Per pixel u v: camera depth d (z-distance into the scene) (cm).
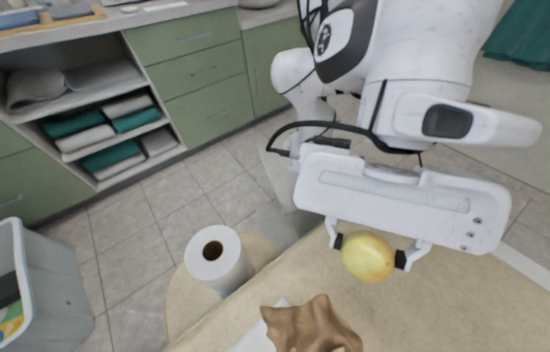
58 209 124.8
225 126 161.9
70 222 132.5
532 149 118.3
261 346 35.8
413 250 23.3
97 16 90.0
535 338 35.6
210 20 113.8
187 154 163.8
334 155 23.0
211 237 43.3
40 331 76.6
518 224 119.9
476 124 13.4
